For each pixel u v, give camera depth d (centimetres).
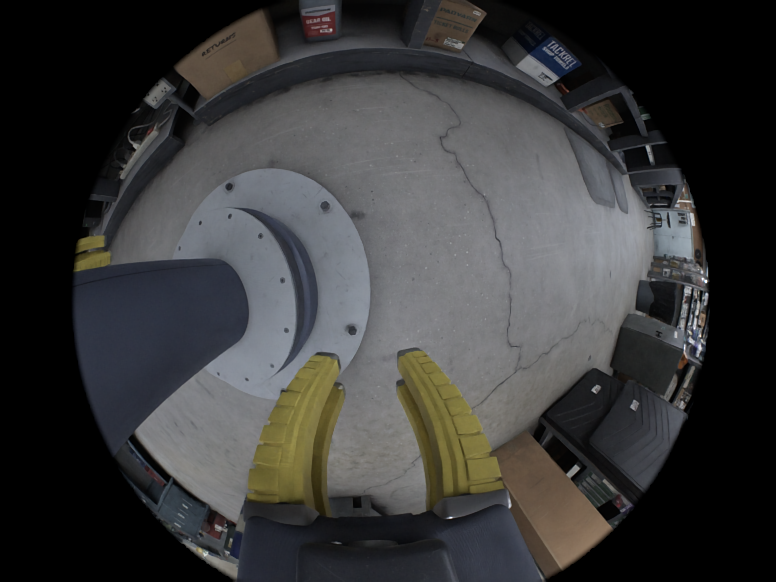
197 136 19.3
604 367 84.8
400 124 31.4
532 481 38.8
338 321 34.3
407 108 30.3
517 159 37.1
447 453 5.5
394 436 49.3
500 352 48.7
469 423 6.7
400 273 39.0
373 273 38.2
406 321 41.5
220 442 40.9
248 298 22.0
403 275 39.2
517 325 47.8
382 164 33.4
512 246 42.2
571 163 40.1
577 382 70.4
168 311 8.1
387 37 14.4
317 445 8.0
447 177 36.0
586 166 40.6
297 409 7.4
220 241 19.3
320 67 19.5
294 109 25.8
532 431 69.5
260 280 21.8
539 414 65.6
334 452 47.7
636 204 67.0
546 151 37.6
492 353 48.1
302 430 6.4
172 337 8.2
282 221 28.7
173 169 19.8
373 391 44.1
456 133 33.5
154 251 24.2
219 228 18.9
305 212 29.2
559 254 46.1
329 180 32.5
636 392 27.8
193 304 11.5
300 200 28.5
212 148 23.0
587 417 44.8
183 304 10.1
